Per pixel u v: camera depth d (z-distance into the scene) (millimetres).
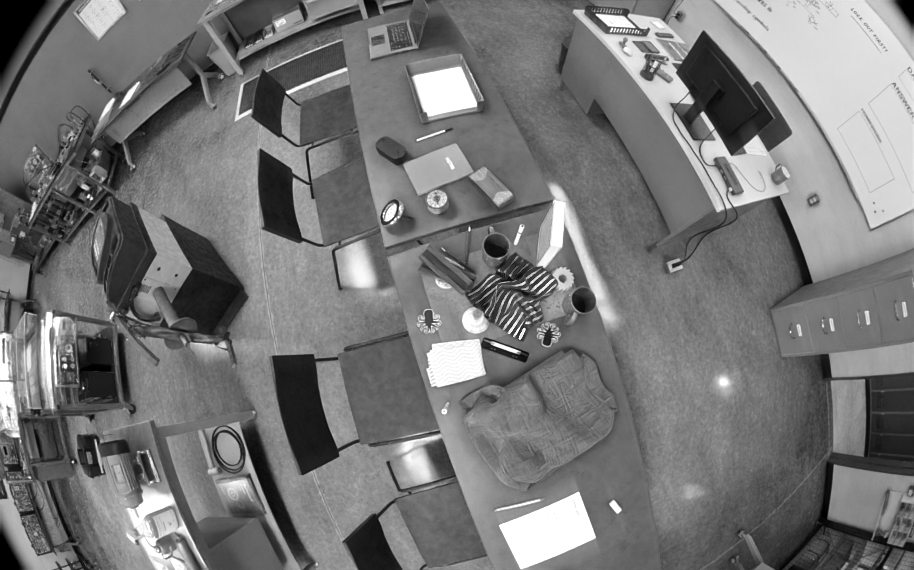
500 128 1112
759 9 980
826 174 1243
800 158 1448
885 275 694
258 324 1728
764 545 1384
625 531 853
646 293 1768
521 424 853
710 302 1760
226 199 1889
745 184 1110
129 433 775
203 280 1395
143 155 2042
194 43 1719
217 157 1967
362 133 1111
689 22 1774
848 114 784
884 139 544
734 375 1672
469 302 992
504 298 985
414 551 1496
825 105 959
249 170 1929
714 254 1820
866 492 830
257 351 1699
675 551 1454
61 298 1751
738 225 1867
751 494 1501
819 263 1576
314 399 1064
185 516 748
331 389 1667
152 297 1094
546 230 892
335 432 1624
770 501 1472
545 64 2102
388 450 1611
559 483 893
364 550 858
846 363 1365
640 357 1702
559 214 829
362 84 1166
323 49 2160
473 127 1112
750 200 1095
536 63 2102
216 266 1606
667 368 1688
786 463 1526
